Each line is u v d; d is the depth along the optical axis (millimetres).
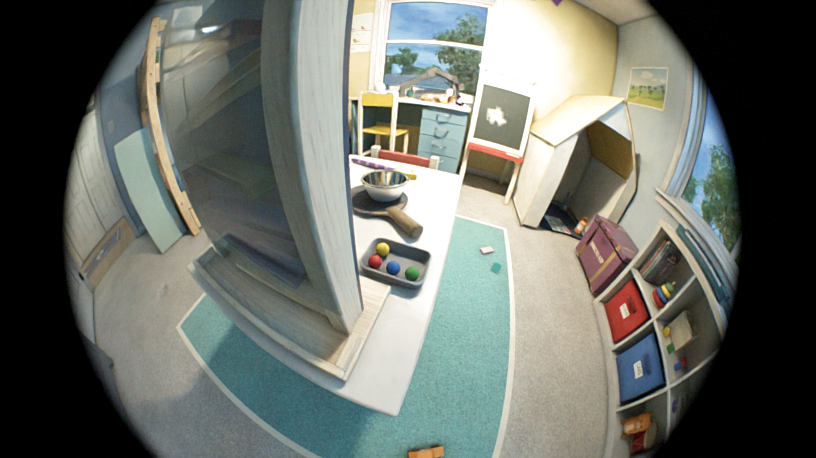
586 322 713
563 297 857
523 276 978
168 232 791
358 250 357
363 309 247
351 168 658
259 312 218
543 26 830
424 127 1483
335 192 118
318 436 359
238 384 416
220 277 245
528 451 295
